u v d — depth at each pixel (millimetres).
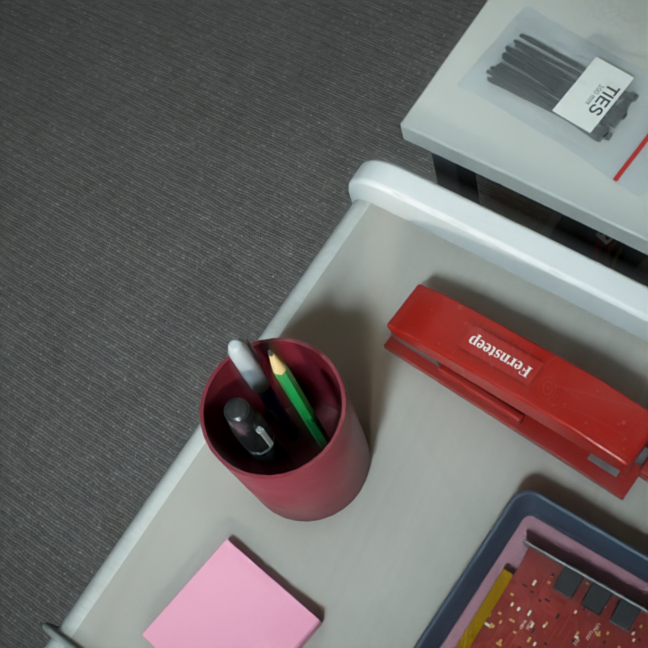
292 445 729
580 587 649
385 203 776
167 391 1555
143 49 1790
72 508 1515
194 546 719
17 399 1593
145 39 1797
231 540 716
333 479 659
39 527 1514
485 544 654
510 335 680
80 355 1601
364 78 1691
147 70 1772
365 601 686
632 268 1172
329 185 1631
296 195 1635
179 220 1655
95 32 1823
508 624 652
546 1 828
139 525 732
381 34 1716
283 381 589
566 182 768
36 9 1868
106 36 1815
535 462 700
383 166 766
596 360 717
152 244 1648
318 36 1736
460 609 666
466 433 715
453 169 851
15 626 1466
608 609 642
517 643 647
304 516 699
